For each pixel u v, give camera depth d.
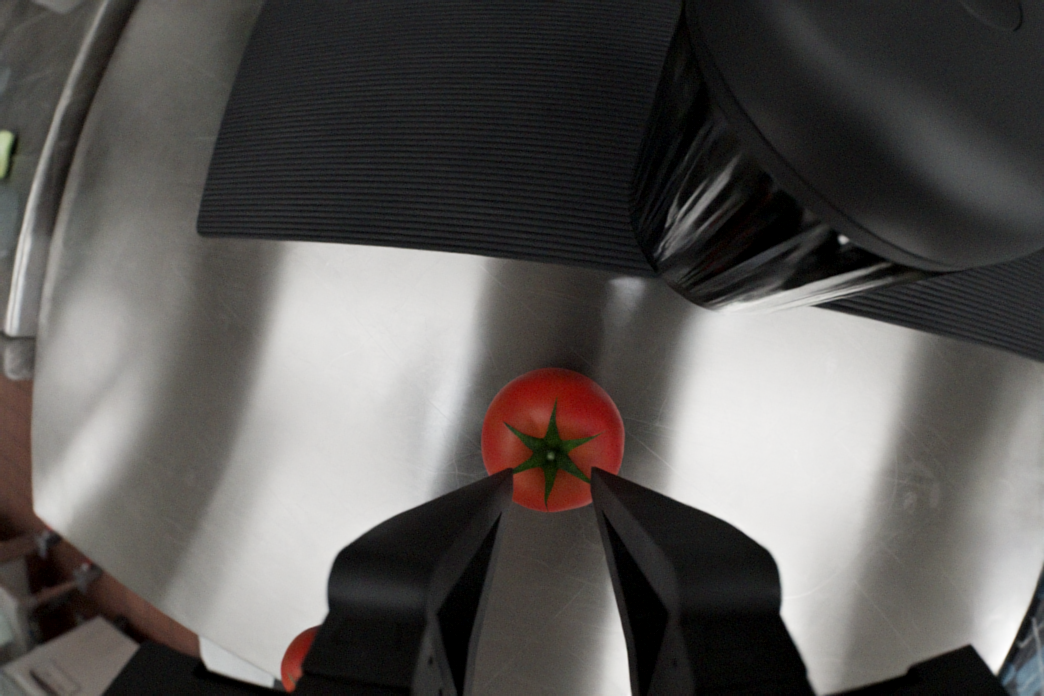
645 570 0.080
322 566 0.212
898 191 0.051
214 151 0.213
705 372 0.187
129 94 0.228
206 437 0.220
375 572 0.067
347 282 0.206
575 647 0.197
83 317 0.235
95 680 0.943
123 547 0.235
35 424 0.248
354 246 0.206
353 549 0.071
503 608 0.201
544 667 0.199
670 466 0.190
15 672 0.760
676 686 0.059
